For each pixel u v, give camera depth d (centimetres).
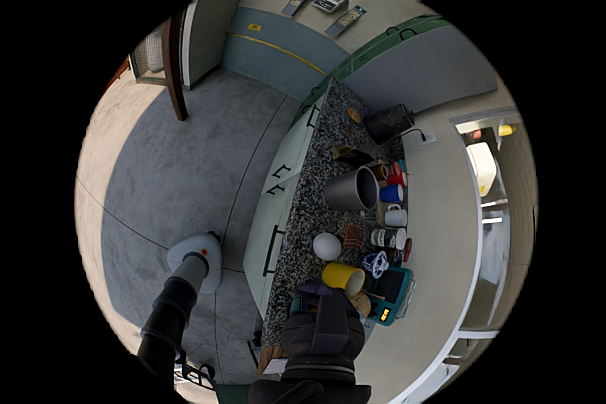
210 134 86.0
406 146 61.9
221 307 76.8
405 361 16.5
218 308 75.0
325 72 92.2
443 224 36.4
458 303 16.3
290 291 27.6
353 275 31.9
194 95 71.5
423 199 48.1
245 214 100.8
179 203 71.4
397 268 41.0
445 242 33.3
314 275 31.6
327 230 34.9
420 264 40.0
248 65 86.2
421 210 47.8
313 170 34.0
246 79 101.8
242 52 66.9
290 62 84.8
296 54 74.6
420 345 17.9
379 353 29.4
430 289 30.9
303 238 30.8
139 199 47.8
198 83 70.2
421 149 52.7
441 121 40.0
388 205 55.9
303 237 30.9
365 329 44.5
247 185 103.4
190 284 31.4
